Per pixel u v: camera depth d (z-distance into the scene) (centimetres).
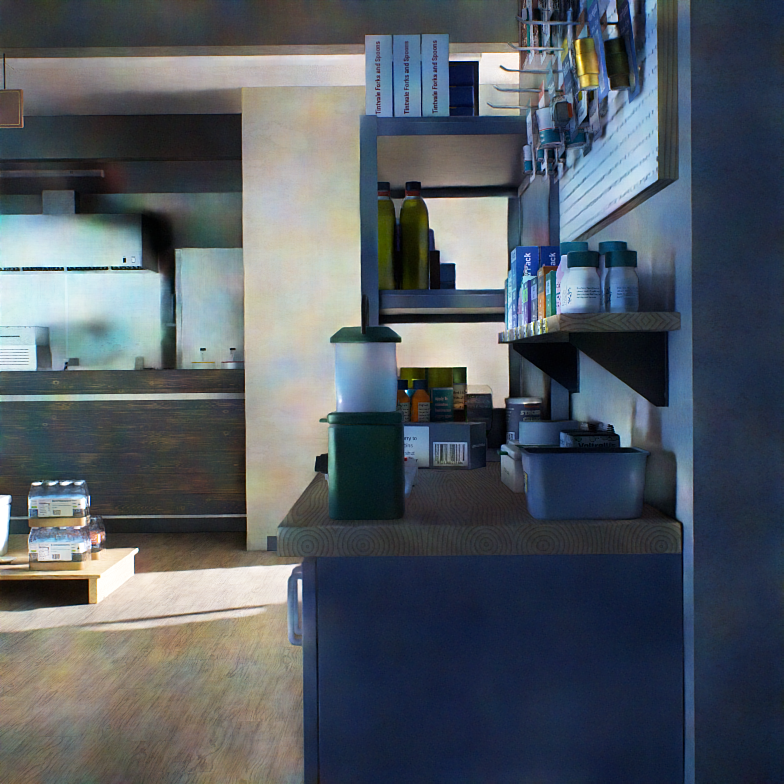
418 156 355.1
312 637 186.2
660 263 200.2
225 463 993.0
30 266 1336.6
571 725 186.1
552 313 207.1
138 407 992.4
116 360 1407.7
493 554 185.8
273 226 887.7
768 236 178.8
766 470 179.4
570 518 189.3
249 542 891.7
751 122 178.5
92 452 993.2
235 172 1279.1
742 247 178.8
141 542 941.7
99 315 1429.1
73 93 902.5
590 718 186.1
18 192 1409.0
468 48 670.2
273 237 887.9
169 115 980.3
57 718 471.7
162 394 992.2
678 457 188.6
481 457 287.3
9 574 699.7
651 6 190.2
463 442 281.7
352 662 186.1
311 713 186.4
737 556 179.6
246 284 888.5
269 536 891.0
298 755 424.1
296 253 888.0
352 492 191.9
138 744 438.2
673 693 186.0
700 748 180.1
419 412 326.3
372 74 309.1
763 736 180.0
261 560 849.0
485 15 658.8
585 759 186.2
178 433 992.7
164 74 846.6
